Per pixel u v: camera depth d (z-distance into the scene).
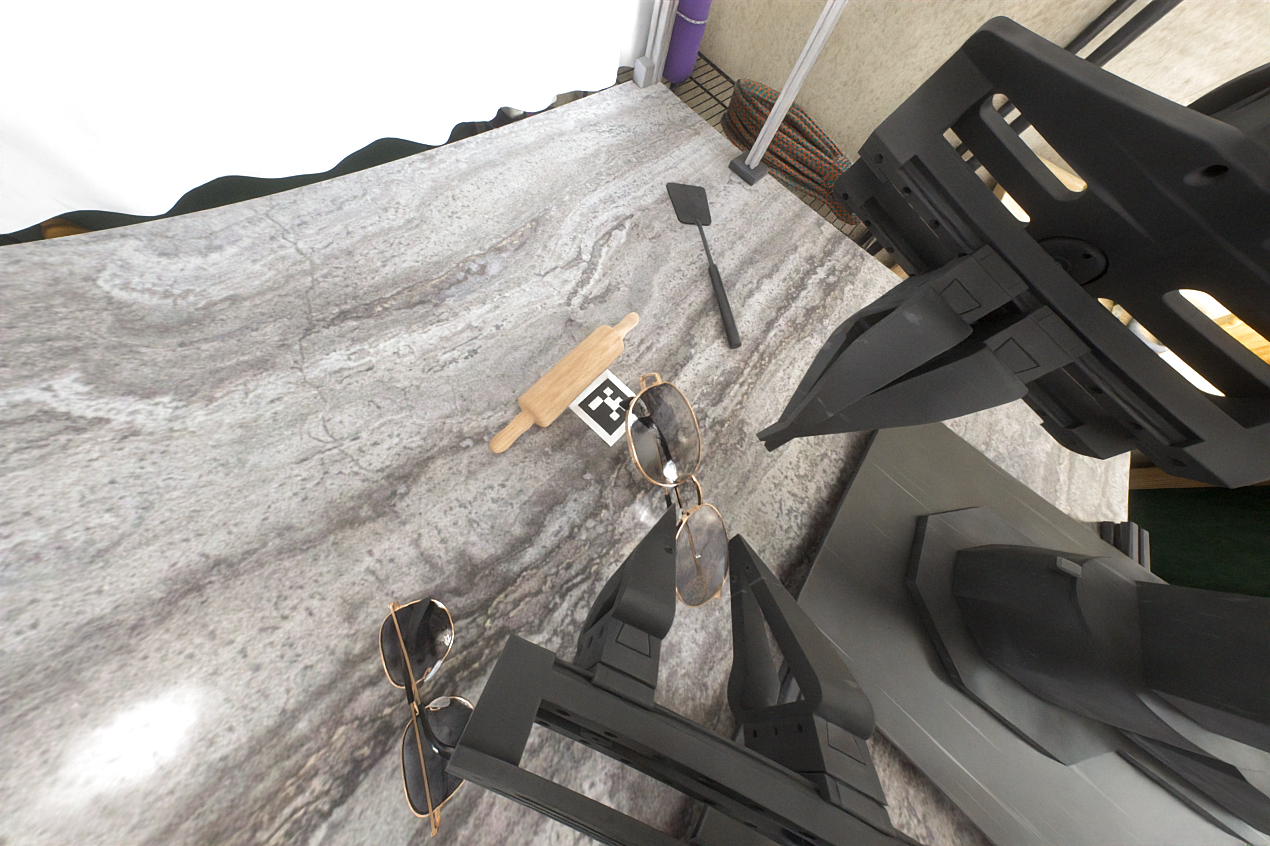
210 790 0.208
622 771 0.248
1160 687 0.250
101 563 0.231
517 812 0.229
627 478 0.330
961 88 0.097
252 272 0.319
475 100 0.448
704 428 0.373
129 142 0.300
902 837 0.094
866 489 0.362
